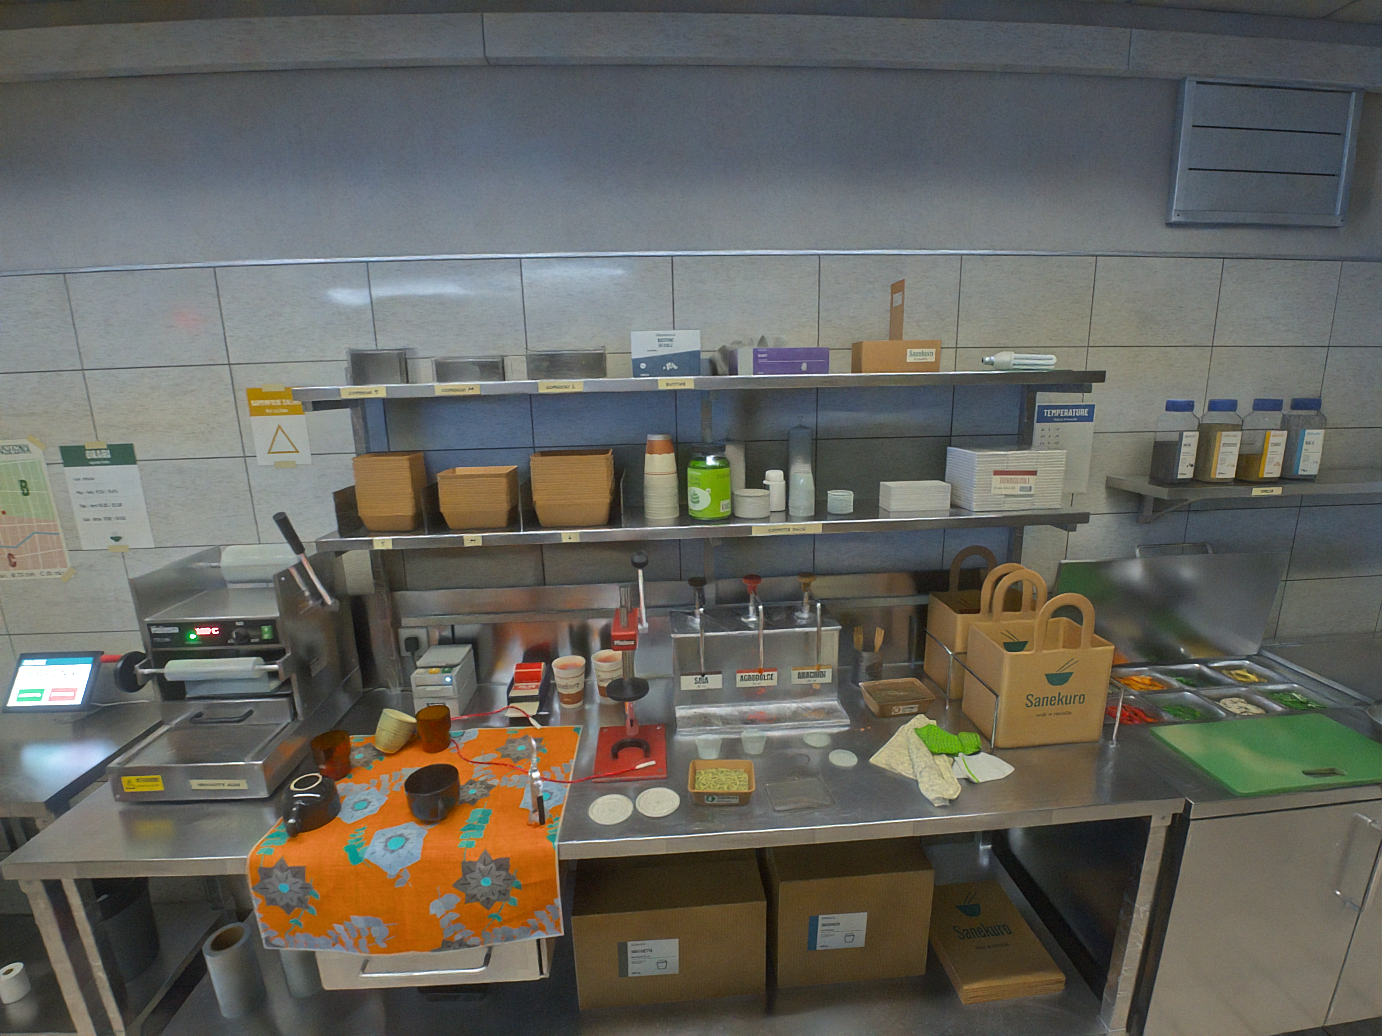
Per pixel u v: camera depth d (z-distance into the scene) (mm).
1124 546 1900
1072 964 1612
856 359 1550
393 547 1444
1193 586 1831
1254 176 1663
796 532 1497
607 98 1545
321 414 1664
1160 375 1789
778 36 1495
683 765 1427
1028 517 1528
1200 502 1884
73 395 1610
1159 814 1287
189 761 1292
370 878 1153
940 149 1621
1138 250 1710
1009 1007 1505
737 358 1464
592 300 1646
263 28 1419
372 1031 1479
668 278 1646
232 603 1478
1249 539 1924
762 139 1589
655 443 1539
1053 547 1884
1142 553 1909
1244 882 1330
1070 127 1628
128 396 1620
